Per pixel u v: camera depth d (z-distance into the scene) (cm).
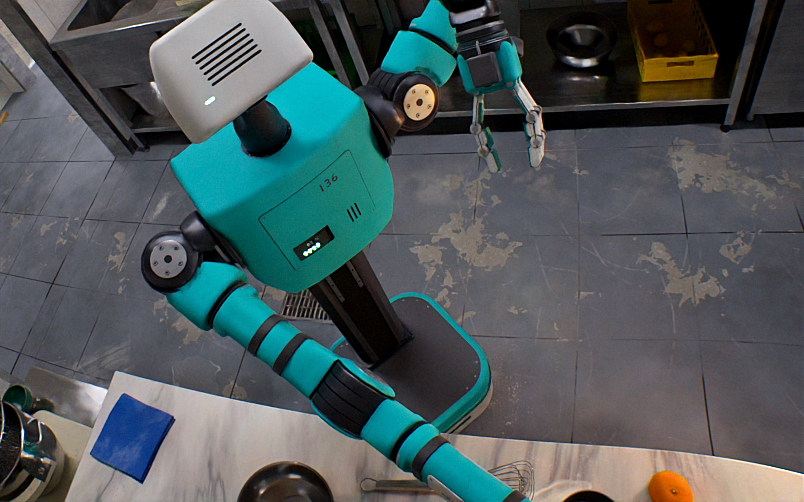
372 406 69.2
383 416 67.8
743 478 69.7
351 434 69.1
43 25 268.5
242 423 108.5
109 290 265.3
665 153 200.7
